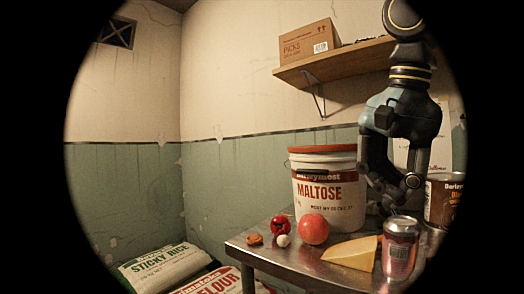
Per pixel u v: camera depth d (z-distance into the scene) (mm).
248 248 440
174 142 1560
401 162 641
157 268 1000
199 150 1429
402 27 194
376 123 203
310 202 515
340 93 778
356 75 729
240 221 1162
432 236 389
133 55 1277
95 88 1066
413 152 236
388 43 473
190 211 1534
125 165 1229
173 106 1563
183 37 1600
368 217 581
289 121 935
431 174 507
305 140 882
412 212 572
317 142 846
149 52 1382
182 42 1608
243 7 1126
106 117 1133
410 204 594
